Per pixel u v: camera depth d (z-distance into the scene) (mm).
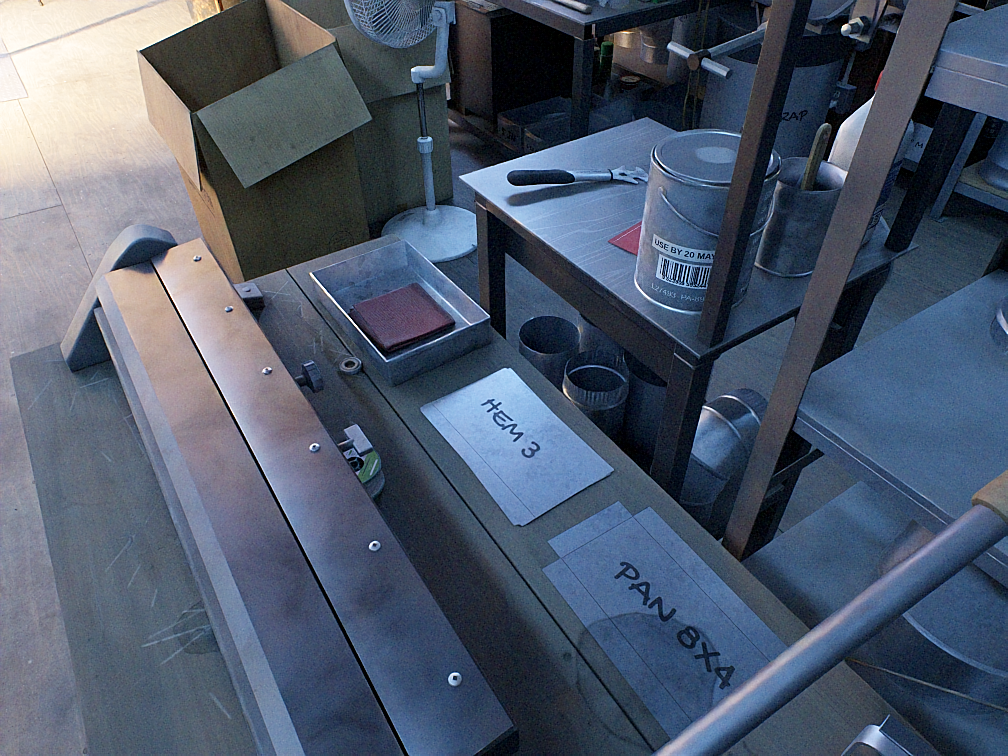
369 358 1003
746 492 915
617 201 1184
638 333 1082
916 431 758
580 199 1192
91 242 2821
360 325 1060
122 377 861
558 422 912
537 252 1247
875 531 1137
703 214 849
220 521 637
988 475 713
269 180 2182
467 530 792
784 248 984
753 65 2466
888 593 420
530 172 1201
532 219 1145
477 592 734
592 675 668
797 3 630
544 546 774
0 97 3941
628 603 722
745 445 1259
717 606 718
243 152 2027
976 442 746
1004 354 848
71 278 2635
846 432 759
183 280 911
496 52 3086
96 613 727
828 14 727
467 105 3419
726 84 2575
